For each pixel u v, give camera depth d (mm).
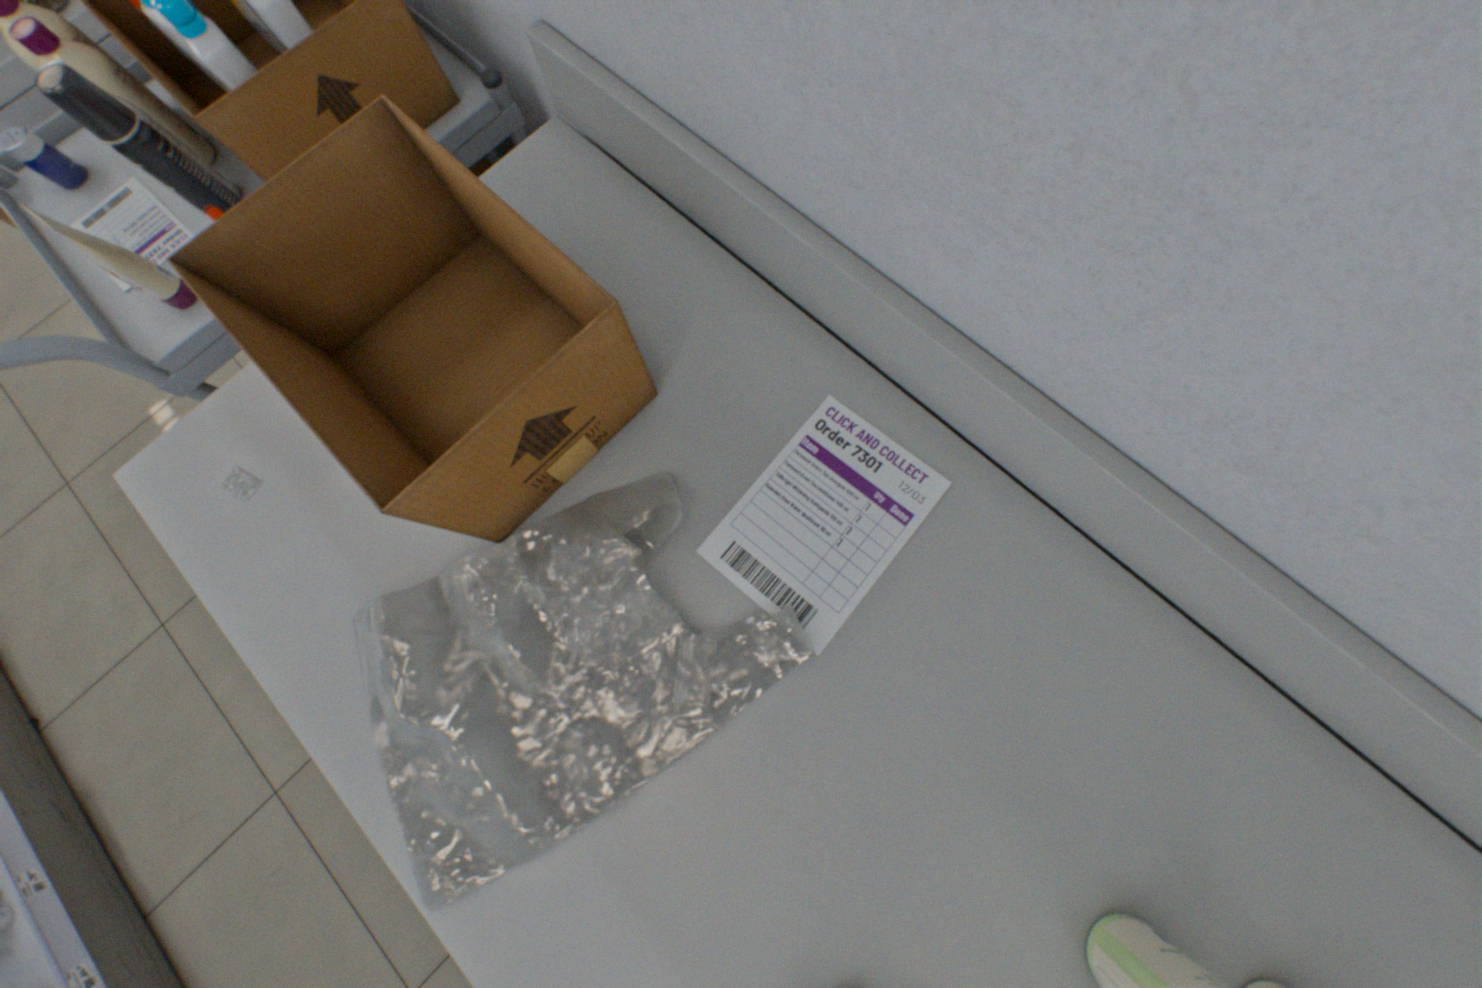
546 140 599
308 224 437
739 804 419
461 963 402
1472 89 164
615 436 504
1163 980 324
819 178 405
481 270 554
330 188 431
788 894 402
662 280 544
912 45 279
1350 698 369
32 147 600
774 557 466
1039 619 442
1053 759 415
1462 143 172
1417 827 391
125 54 718
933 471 477
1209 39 197
